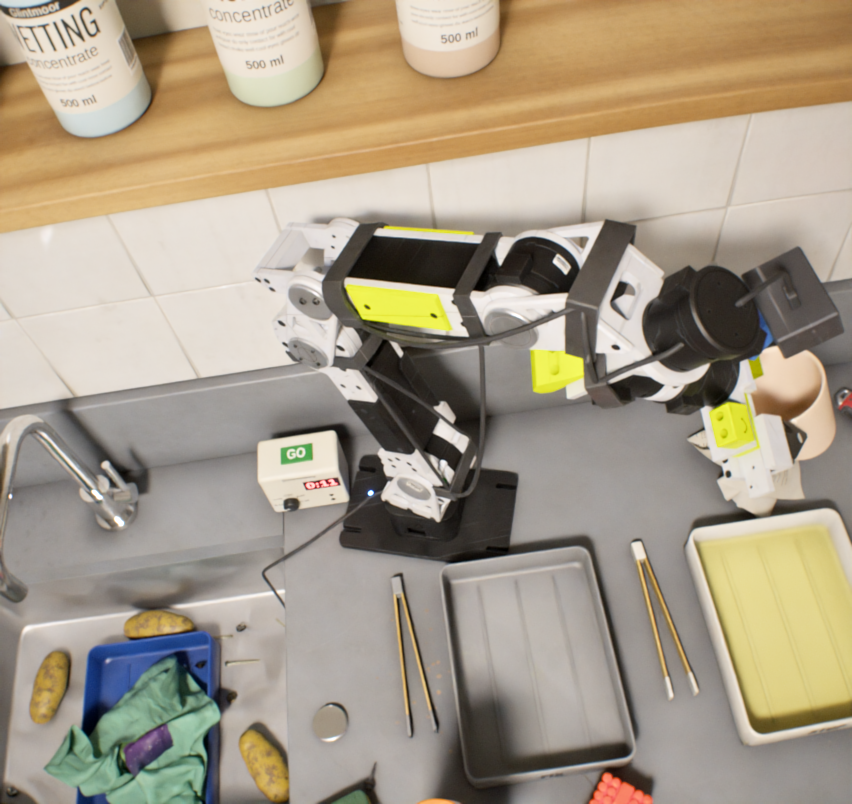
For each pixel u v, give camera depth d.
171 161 0.550
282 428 1.084
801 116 0.770
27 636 1.203
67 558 1.068
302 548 1.037
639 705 0.895
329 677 0.948
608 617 0.952
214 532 1.066
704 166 0.811
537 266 0.580
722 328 0.528
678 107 0.534
